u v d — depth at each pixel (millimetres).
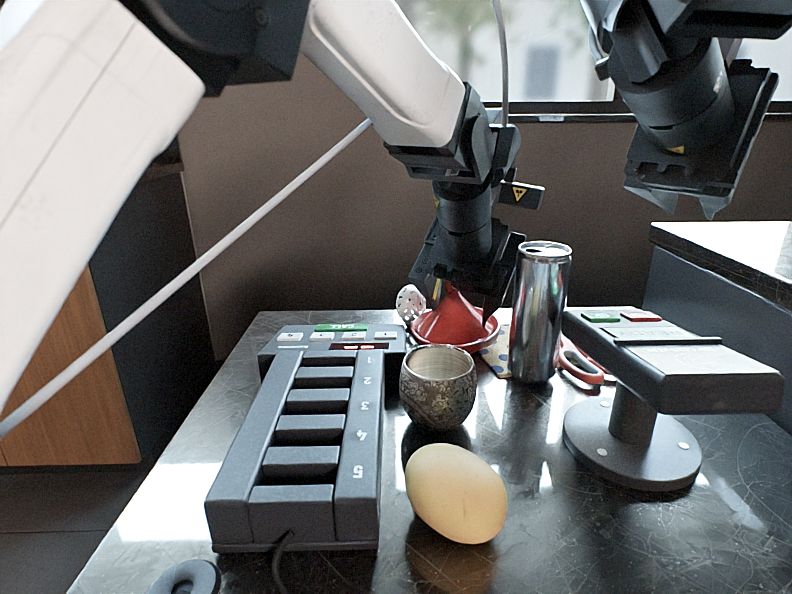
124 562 319
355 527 314
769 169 1638
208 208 1643
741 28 244
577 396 503
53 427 1258
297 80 1496
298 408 415
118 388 1220
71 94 155
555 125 1566
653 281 681
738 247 557
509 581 305
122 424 1259
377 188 1631
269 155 1581
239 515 308
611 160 1614
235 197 1631
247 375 546
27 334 161
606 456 398
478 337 564
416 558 321
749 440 435
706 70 263
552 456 415
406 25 296
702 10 243
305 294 1775
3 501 1313
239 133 1552
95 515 1266
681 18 231
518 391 512
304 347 524
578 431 430
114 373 1203
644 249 1739
